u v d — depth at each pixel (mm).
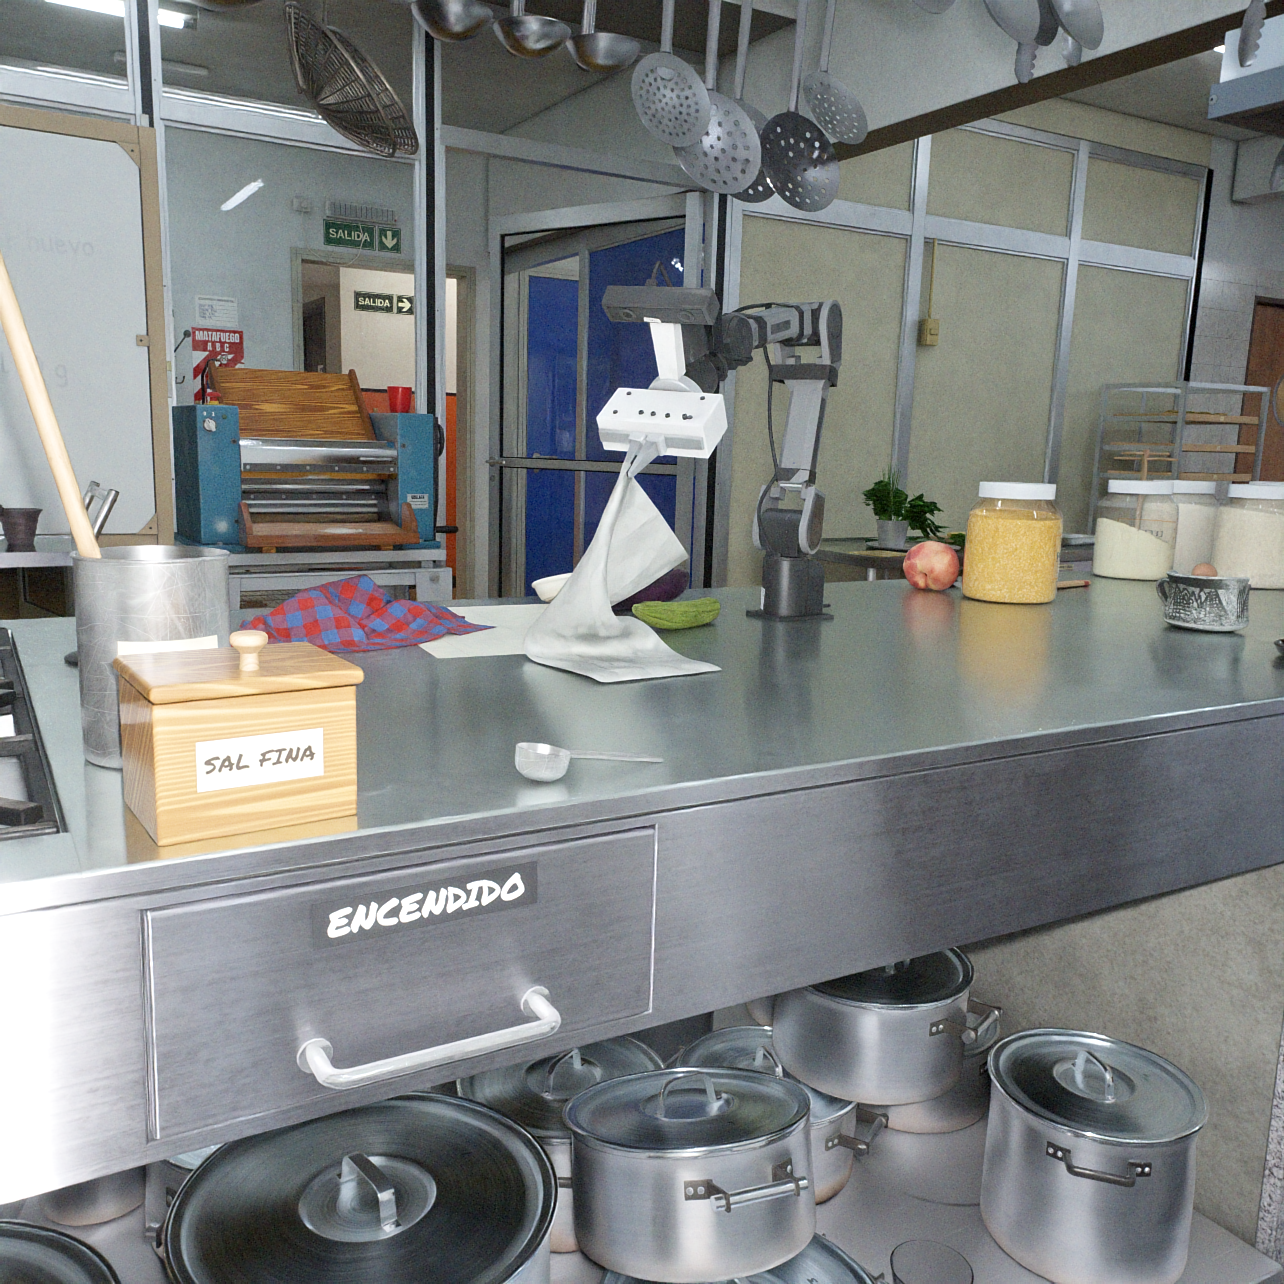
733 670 1239
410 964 735
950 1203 1495
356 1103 737
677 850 832
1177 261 6191
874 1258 1390
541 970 786
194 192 5918
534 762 800
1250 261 6493
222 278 6049
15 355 756
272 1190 1078
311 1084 715
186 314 5990
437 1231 1027
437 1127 1187
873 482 5409
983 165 5427
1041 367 5839
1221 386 5710
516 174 6335
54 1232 955
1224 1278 1379
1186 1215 1353
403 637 1373
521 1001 782
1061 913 1066
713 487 4941
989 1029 1699
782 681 1189
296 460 3498
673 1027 1678
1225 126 5985
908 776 938
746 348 1368
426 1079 759
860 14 3931
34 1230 960
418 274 4170
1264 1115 1418
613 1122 1225
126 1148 668
